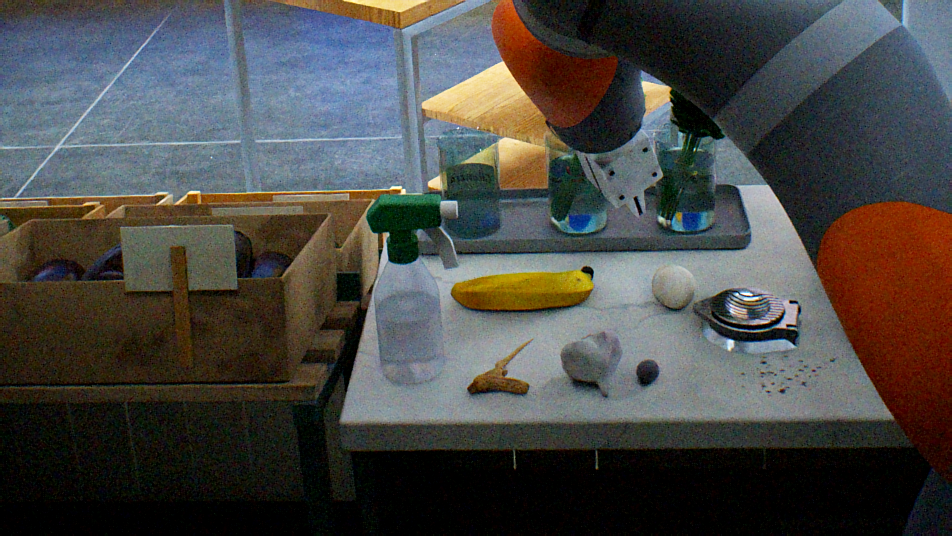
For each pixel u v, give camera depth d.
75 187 4.189
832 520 1.762
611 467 2.000
